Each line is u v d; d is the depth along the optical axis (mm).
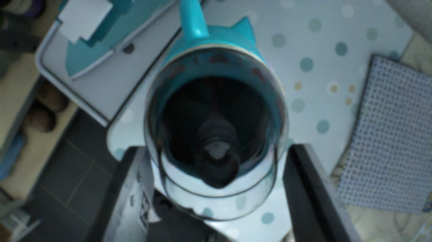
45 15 637
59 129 1084
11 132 688
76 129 1176
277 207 332
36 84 670
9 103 663
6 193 1201
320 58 310
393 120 313
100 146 1192
